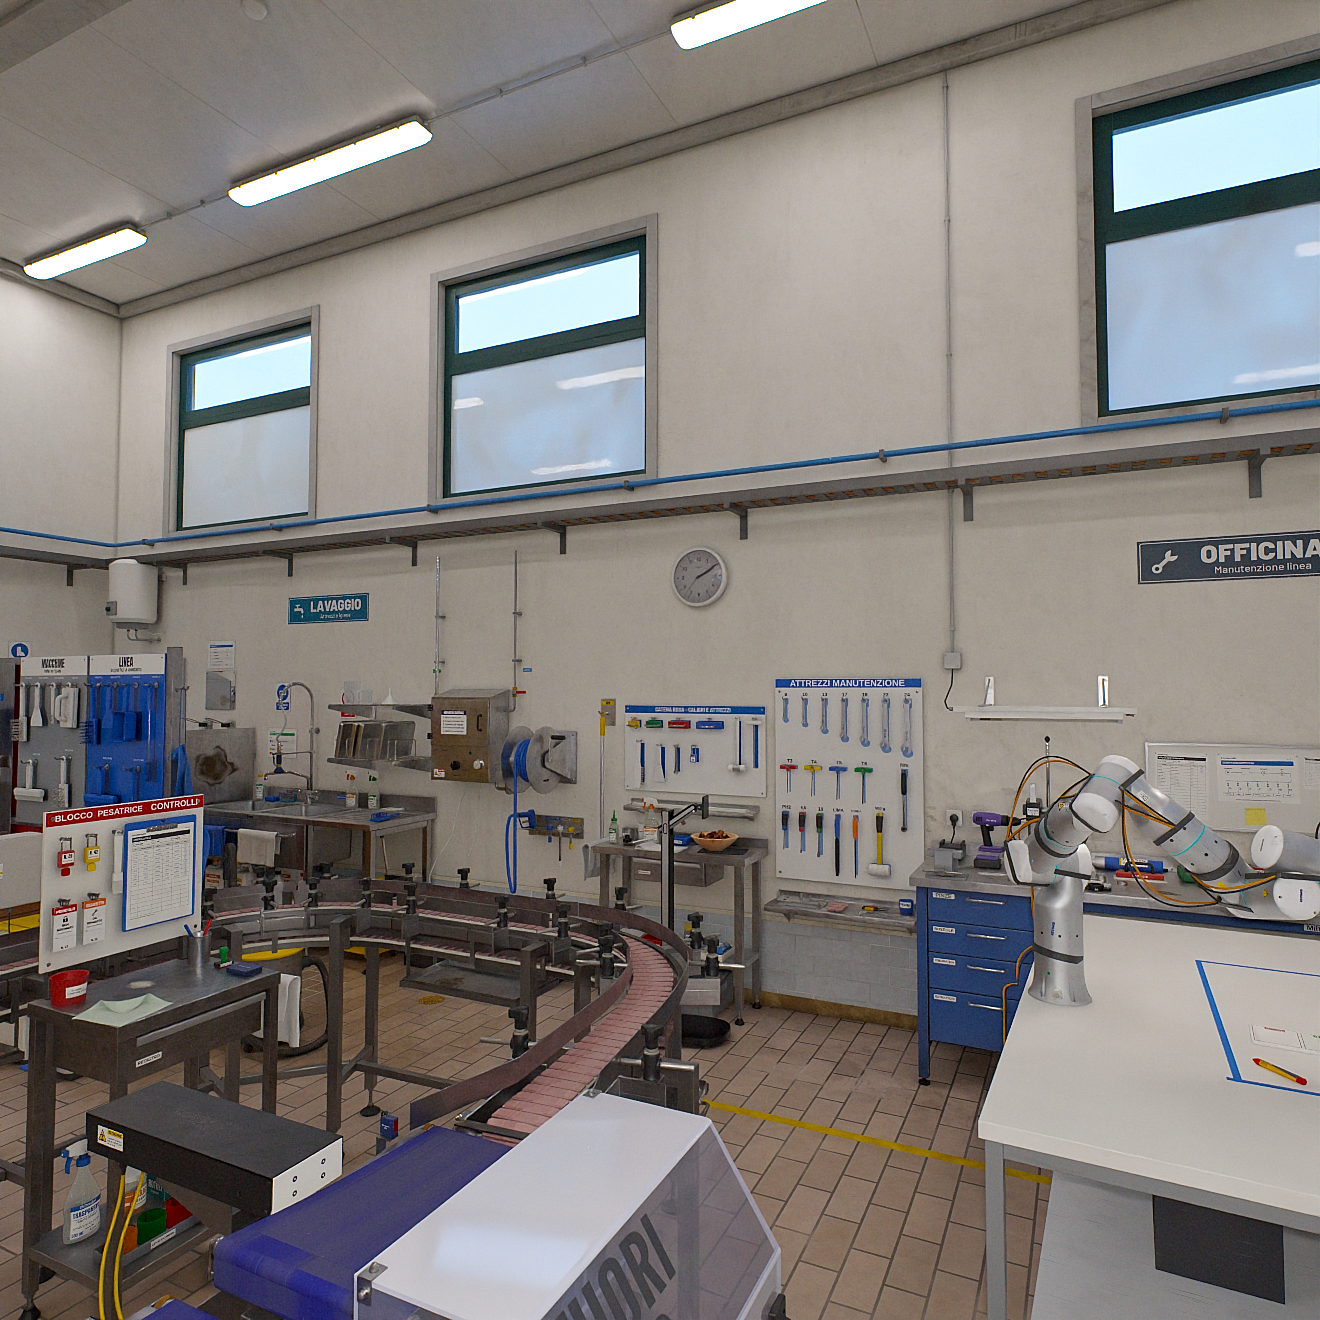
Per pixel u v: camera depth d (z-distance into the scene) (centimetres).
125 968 288.2
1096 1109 173.6
